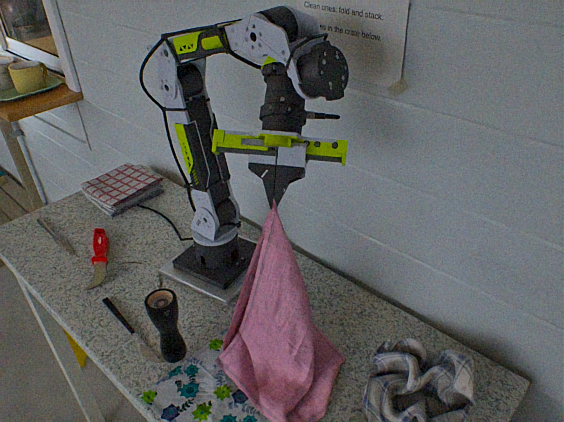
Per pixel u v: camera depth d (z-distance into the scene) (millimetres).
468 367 725
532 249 696
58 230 1164
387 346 817
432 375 753
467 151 697
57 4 1390
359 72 761
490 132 660
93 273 1031
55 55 1679
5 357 1939
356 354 837
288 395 757
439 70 671
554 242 669
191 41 708
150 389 789
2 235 1153
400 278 915
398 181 813
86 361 1914
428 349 841
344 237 975
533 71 586
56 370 1881
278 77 642
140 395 780
